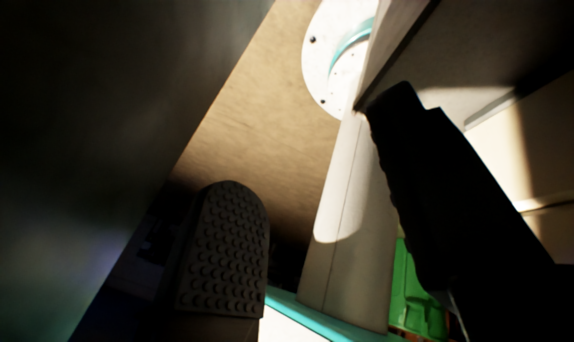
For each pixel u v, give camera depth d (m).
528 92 0.131
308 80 0.802
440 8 0.118
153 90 0.132
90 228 0.123
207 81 0.196
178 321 0.061
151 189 0.171
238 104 1.123
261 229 0.099
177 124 0.173
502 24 0.116
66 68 0.081
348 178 0.445
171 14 0.123
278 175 1.759
